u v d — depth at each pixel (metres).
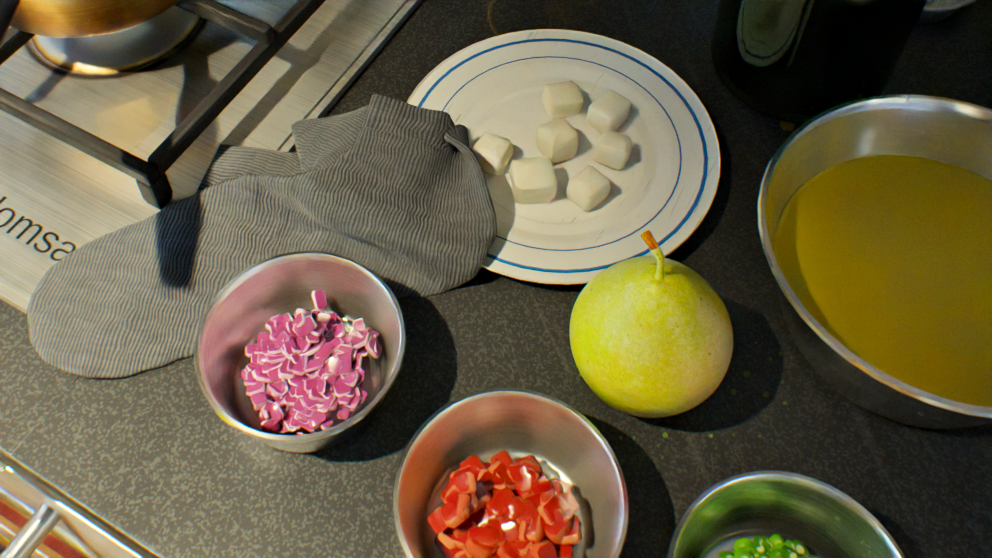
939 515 0.435
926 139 0.502
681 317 0.411
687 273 0.424
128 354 0.486
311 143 0.544
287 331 0.477
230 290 0.471
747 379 0.477
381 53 0.617
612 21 0.629
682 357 0.413
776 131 0.570
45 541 0.842
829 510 0.409
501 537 0.413
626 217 0.527
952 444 0.454
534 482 0.430
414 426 0.466
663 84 0.579
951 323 0.450
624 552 0.429
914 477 0.445
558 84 0.571
